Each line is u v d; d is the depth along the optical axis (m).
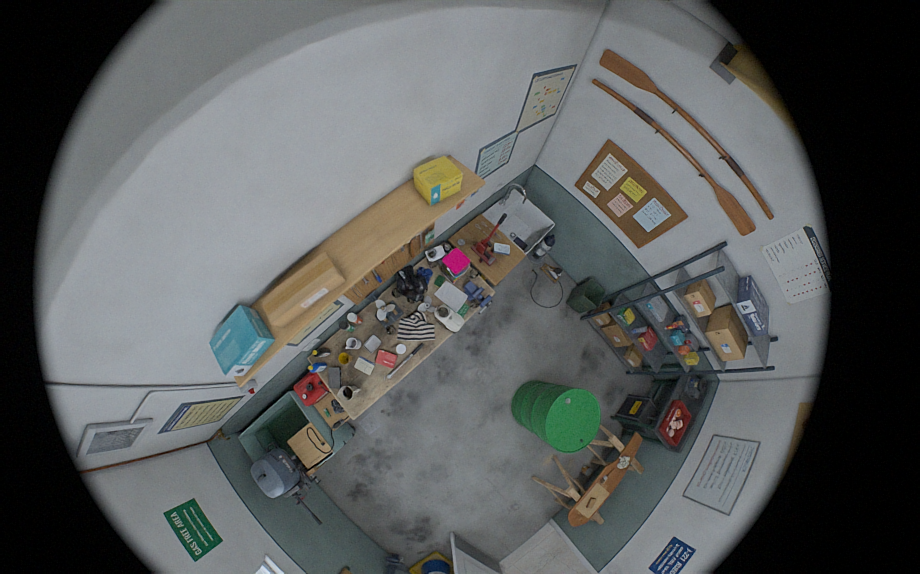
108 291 0.293
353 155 0.714
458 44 0.561
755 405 0.853
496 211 2.211
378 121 0.665
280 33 0.269
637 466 1.534
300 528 1.391
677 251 1.404
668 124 0.904
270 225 0.672
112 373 0.375
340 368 1.714
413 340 1.800
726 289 0.911
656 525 0.944
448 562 1.788
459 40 0.547
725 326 1.039
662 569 0.563
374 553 1.705
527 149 1.733
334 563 1.267
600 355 2.598
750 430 0.770
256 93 0.344
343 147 0.658
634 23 0.596
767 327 0.698
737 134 0.545
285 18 0.247
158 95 0.185
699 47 0.417
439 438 2.341
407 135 0.807
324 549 1.352
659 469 1.406
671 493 1.081
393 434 2.350
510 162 1.715
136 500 0.447
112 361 0.365
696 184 0.977
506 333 2.704
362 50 0.422
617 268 2.141
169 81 0.185
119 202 0.236
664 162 1.101
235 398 1.276
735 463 0.719
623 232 1.817
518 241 2.390
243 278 0.728
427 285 1.818
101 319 0.294
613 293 2.376
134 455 0.599
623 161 1.376
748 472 0.559
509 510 2.031
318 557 1.222
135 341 0.434
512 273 2.932
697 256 1.224
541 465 2.205
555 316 2.762
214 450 1.329
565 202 2.201
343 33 0.353
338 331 1.816
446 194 0.986
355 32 0.367
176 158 0.302
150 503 0.519
